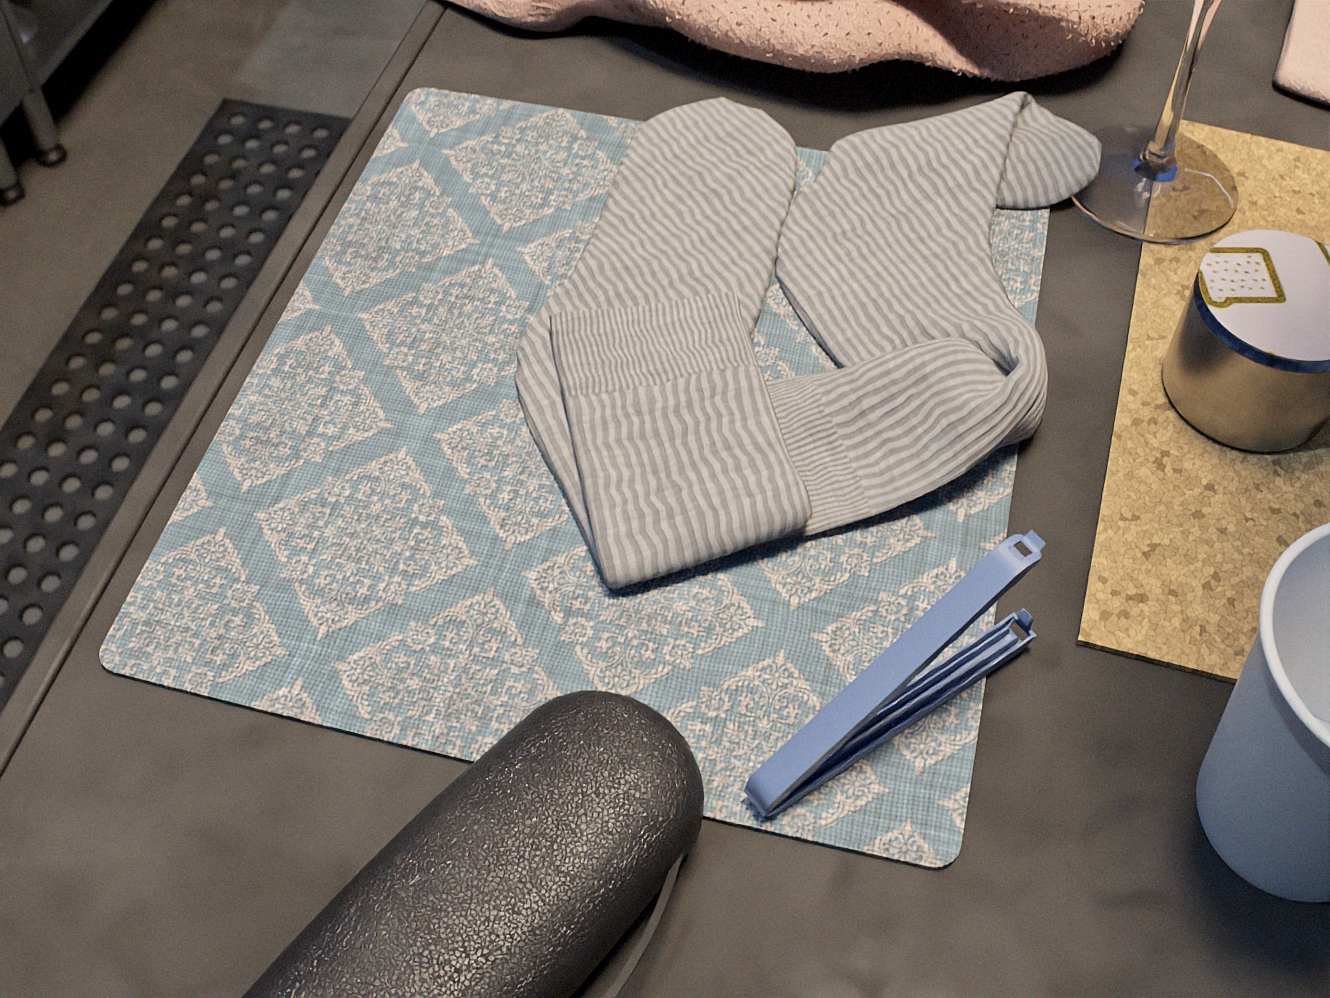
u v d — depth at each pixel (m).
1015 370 0.482
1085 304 0.550
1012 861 0.417
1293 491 0.494
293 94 2.046
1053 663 0.457
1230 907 0.408
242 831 0.421
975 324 0.515
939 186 0.573
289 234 0.572
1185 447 0.505
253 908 0.407
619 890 0.378
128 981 0.394
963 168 0.573
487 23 0.654
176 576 0.472
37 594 1.536
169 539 0.481
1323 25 0.641
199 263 1.836
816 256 0.555
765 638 0.460
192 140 1.987
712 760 0.434
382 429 0.510
